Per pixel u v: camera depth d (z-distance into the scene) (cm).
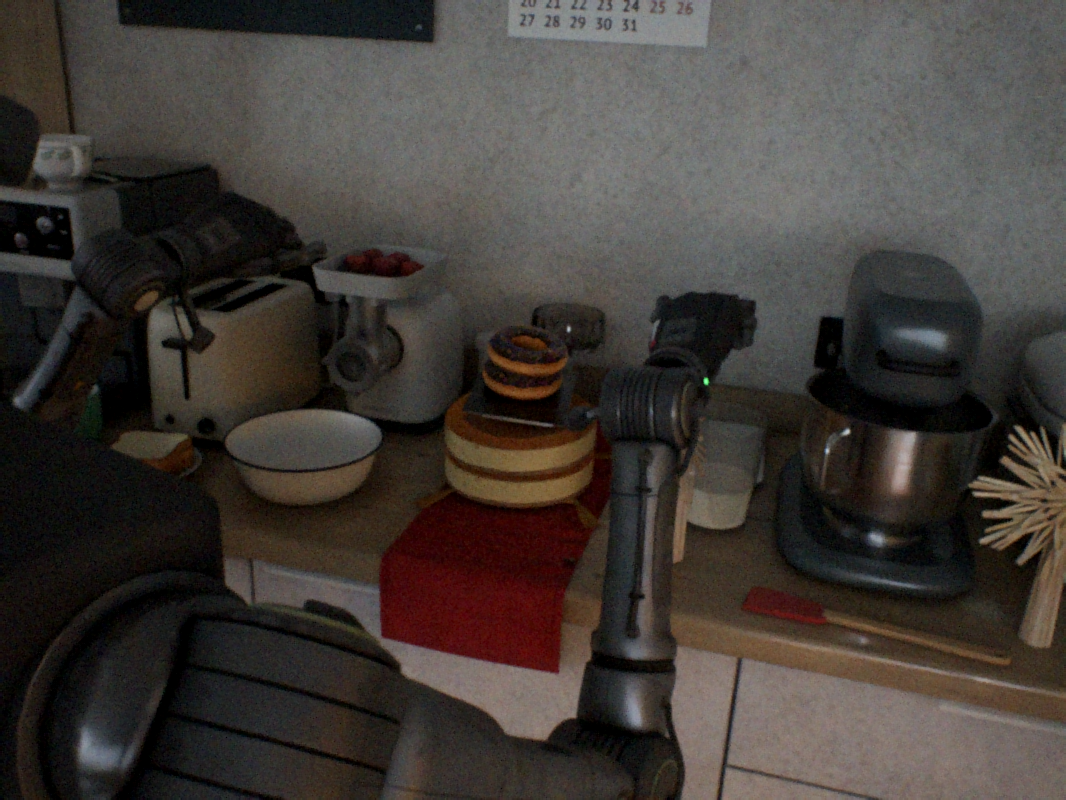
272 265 114.4
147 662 42.5
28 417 57.0
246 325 131.5
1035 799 100.8
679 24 138.1
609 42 141.8
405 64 151.1
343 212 162.5
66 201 129.4
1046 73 128.2
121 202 137.5
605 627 81.9
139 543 46.1
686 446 84.3
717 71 139.1
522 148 150.6
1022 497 95.8
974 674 95.8
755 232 145.4
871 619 103.7
